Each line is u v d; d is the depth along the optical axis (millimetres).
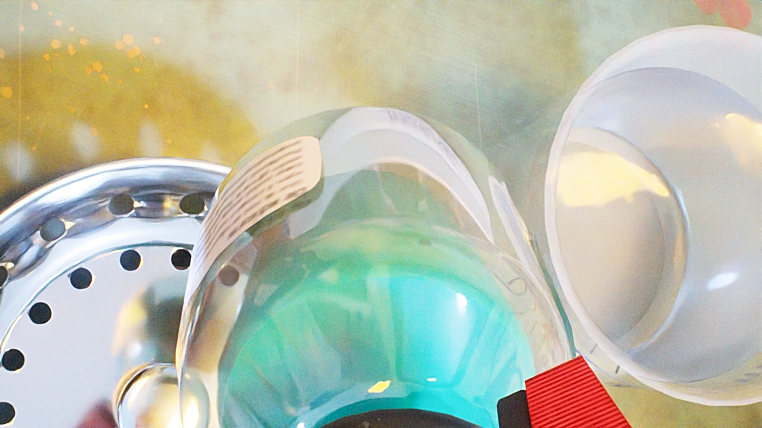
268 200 88
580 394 58
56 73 210
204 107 216
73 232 193
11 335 191
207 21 218
